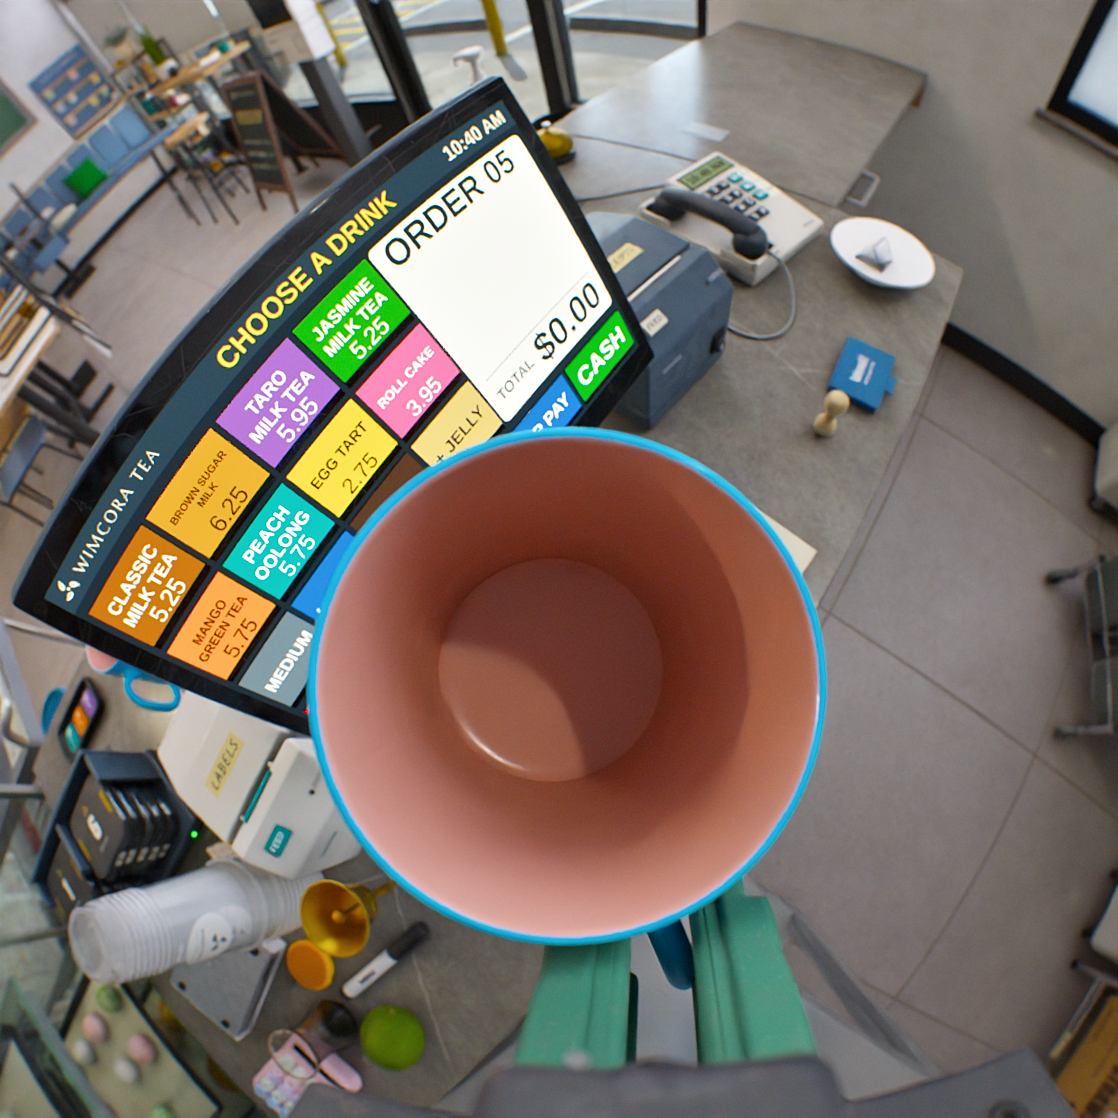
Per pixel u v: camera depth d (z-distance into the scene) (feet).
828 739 3.982
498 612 0.655
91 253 10.626
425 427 0.886
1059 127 1.980
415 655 0.506
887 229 1.764
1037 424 4.377
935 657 3.984
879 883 3.517
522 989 1.295
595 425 1.175
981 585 4.067
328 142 7.173
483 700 0.638
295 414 0.716
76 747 1.801
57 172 8.511
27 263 9.344
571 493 0.400
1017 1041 2.602
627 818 0.432
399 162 0.648
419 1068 1.240
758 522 0.297
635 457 0.312
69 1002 1.405
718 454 1.696
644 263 1.420
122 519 0.590
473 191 0.749
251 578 0.761
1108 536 3.859
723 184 1.899
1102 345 3.232
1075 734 3.248
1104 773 3.234
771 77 2.512
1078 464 4.148
